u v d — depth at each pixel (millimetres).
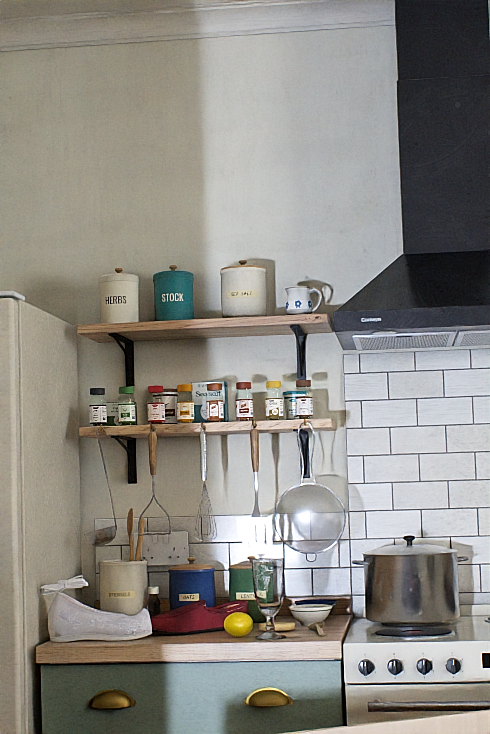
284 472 3759
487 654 3065
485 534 3673
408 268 3457
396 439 3720
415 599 3403
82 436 3589
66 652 3161
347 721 3083
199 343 3816
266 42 3864
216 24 3867
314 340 3780
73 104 3914
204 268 3831
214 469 3782
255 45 3867
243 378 3794
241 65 3867
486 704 2993
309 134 3828
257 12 3837
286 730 3109
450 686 3064
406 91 3567
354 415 3739
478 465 3690
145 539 3753
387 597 3427
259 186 3833
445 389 3716
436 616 3409
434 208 3533
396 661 3066
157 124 3881
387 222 3783
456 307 3262
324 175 3814
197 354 3814
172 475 3794
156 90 3889
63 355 3622
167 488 3793
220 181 3846
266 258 3814
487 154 3529
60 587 3267
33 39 3929
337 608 3695
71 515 3639
